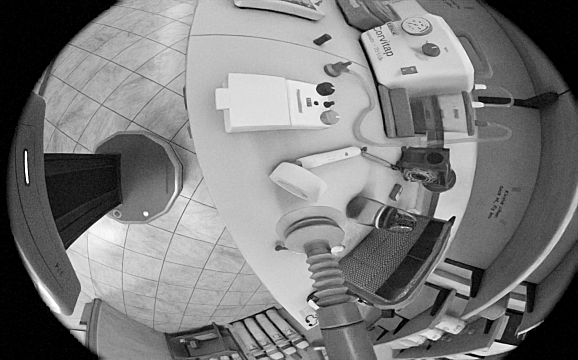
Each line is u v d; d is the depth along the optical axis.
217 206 0.145
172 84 0.590
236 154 0.145
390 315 0.147
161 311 0.701
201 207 0.911
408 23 0.086
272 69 0.136
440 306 0.363
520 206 0.192
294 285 0.240
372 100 0.246
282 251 0.205
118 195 0.421
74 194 0.142
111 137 0.357
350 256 0.295
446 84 0.158
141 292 0.621
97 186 0.262
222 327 1.122
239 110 0.111
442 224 0.251
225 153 0.138
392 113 0.256
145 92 0.506
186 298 0.876
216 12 0.058
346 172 0.240
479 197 0.328
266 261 0.193
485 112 0.220
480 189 0.320
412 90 0.232
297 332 1.163
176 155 0.640
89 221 0.200
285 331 1.103
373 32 0.150
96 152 0.320
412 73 0.164
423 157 0.299
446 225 0.242
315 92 0.147
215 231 0.992
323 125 0.166
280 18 0.104
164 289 0.760
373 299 0.186
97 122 0.366
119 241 0.570
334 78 0.187
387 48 0.161
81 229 0.152
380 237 0.306
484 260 0.304
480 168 0.305
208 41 0.083
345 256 0.303
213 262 1.011
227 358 0.593
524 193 0.177
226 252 1.064
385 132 0.289
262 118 0.124
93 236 0.430
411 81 0.186
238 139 0.142
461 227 0.400
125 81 0.377
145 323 0.533
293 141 0.177
